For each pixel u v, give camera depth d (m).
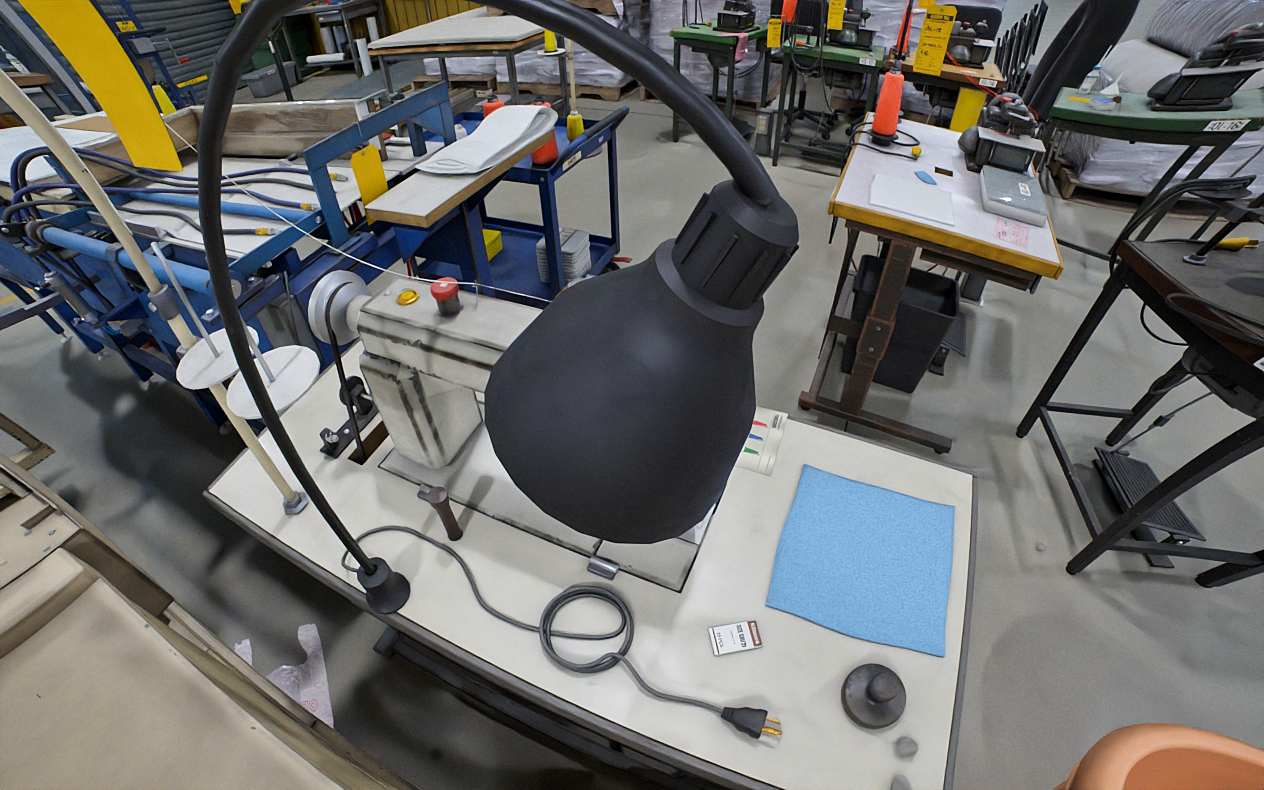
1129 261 1.219
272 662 1.344
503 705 1.234
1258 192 2.706
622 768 1.125
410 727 1.237
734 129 0.205
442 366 0.635
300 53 6.479
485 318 0.619
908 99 3.865
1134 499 1.390
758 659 0.604
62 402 2.151
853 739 0.529
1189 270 1.126
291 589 1.502
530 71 4.527
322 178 0.979
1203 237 2.708
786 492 0.761
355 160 1.041
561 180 3.282
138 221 1.200
